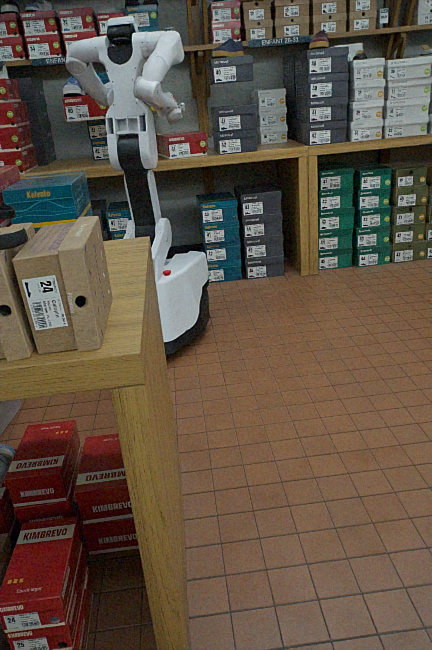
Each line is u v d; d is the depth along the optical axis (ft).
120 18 8.090
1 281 2.625
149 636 4.235
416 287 10.541
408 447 6.083
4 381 2.740
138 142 8.286
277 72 12.449
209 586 4.608
